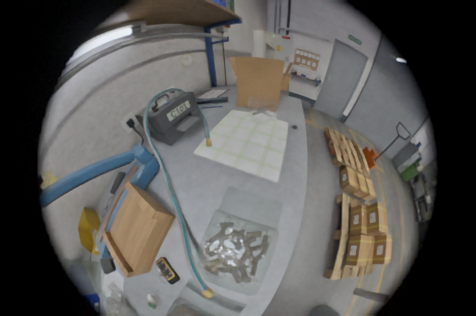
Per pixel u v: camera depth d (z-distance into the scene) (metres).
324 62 1.140
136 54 0.161
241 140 0.369
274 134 0.385
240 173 0.299
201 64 0.554
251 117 0.437
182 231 0.192
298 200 0.249
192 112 0.384
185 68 0.466
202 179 0.292
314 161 1.282
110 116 0.221
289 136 0.383
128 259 0.106
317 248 0.709
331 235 0.750
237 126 0.416
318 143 1.484
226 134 0.390
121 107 0.256
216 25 0.292
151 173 0.279
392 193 0.741
